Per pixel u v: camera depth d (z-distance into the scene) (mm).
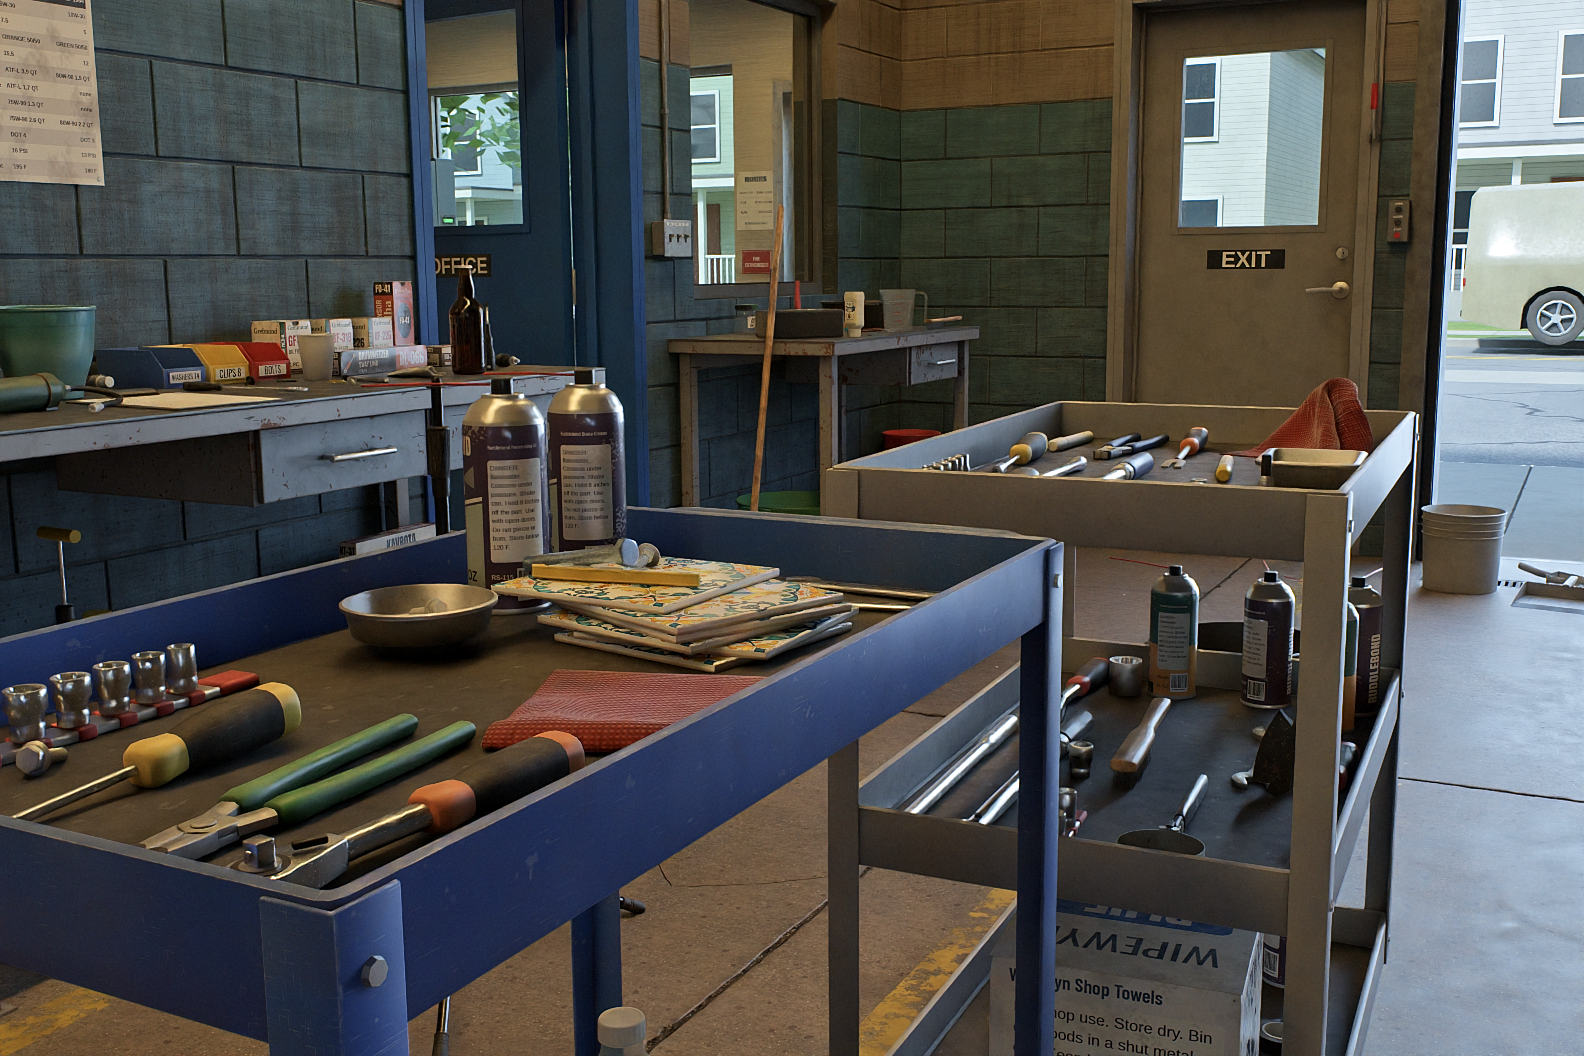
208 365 3151
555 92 4805
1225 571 5668
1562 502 7211
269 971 549
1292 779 1725
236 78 3422
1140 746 1809
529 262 4960
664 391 5060
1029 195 6346
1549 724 3761
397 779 815
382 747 870
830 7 5989
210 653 1059
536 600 1210
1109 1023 1551
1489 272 20611
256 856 645
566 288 4909
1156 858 1447
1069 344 6359
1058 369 6396
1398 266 5736
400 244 3917
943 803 1727
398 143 3887
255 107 3474
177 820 757
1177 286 6279
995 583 1108
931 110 6493
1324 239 5993
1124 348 6256
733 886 2822
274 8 3504
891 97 6465
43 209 3024
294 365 3455
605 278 4877
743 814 3193
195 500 2835
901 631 962
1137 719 2039
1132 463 1741
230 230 3435
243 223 3466
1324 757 1364
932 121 6493
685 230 5012
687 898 2770
